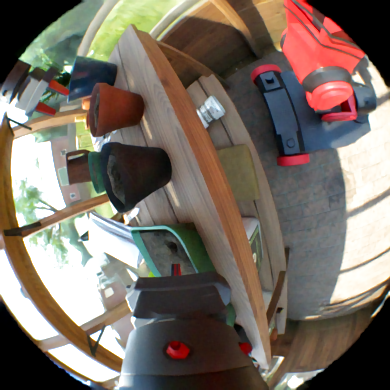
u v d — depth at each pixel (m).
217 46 0.468
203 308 0.084
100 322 0.342
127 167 0.147
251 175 0.597
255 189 0.608
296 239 0.788
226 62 0.632
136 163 0.161
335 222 0.558
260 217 0.692
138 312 0.076
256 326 0.218
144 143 0.258
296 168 0.686
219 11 0.193
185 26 0.288
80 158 0.411
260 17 0.191
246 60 0.598
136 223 0.422
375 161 0.246
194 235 0.215
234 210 0.258
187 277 0.131
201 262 0.202
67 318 0.210
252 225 0.623
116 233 0.397
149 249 0.315
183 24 0.272
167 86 0.192
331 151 0.495
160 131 0.218
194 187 0.208
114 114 0.179
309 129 0.453
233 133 0.647
